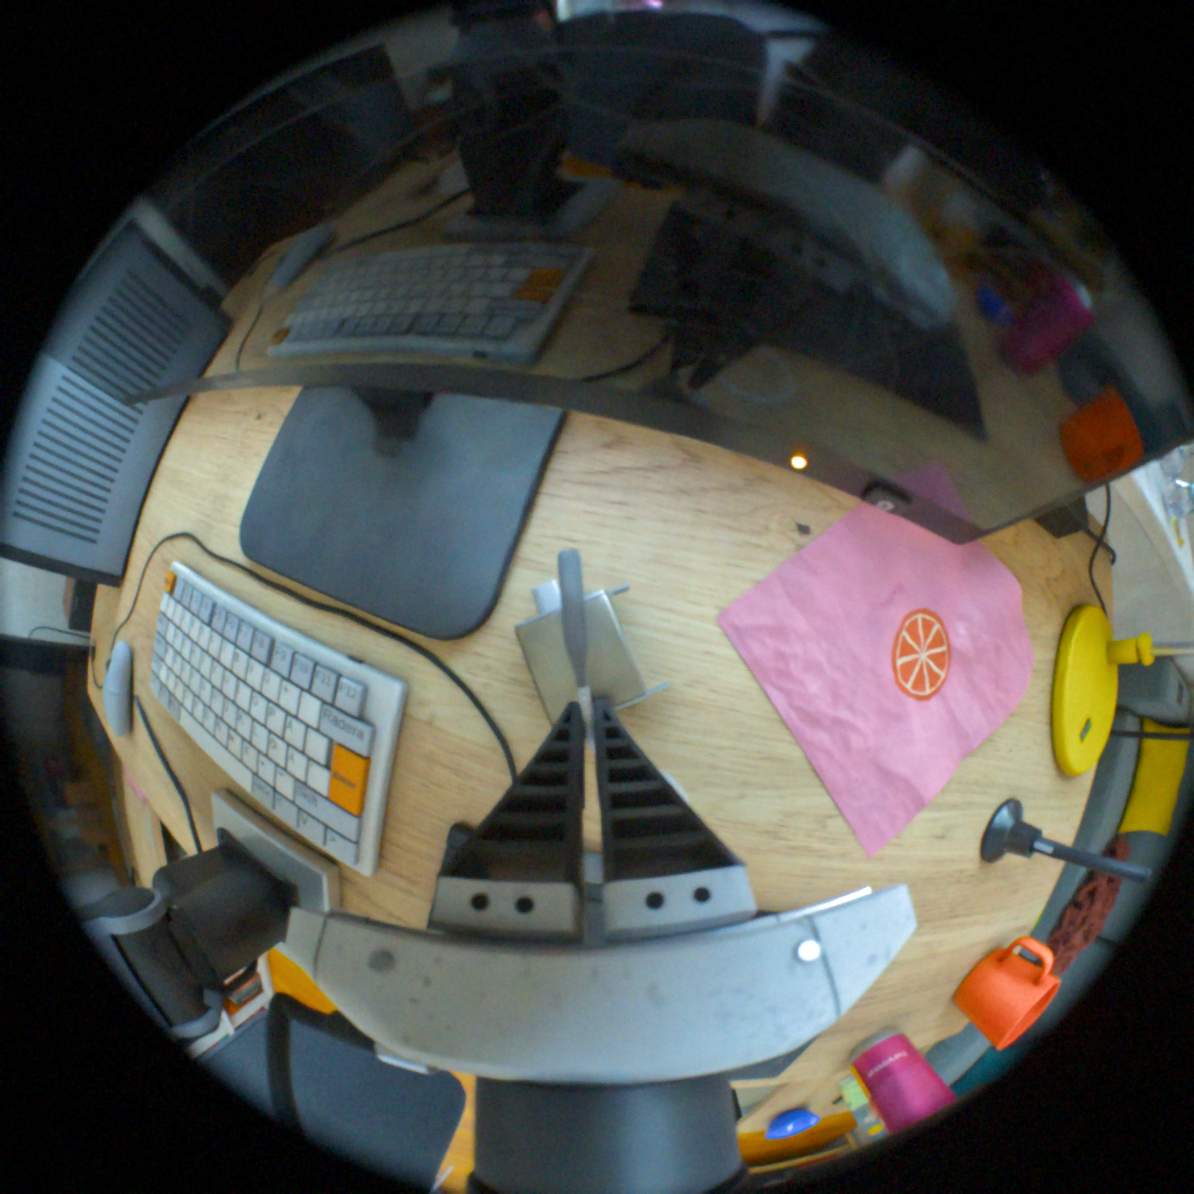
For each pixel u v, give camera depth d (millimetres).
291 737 174
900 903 54
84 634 388
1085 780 155
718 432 82
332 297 55
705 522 203
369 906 176
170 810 185
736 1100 417
